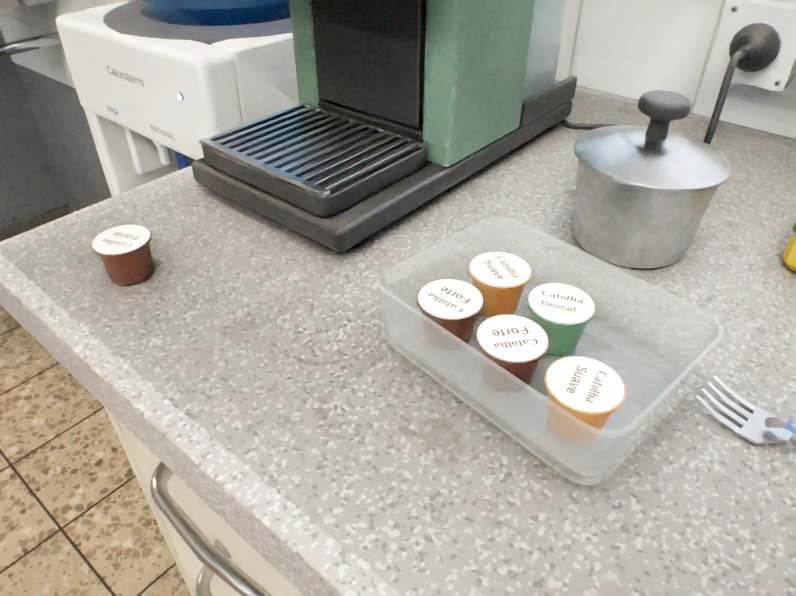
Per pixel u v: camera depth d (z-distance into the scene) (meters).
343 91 0.483
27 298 0.368
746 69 0.520
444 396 0.305
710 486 0.262
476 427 0.289
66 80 1.652
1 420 1.446
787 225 0.447
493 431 0.287
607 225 0.385
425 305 0.314
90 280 0.384
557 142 0.569
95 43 0.660
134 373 0.316
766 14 0.512
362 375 0.317
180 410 0.296
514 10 0.437
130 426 0.327
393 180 0.429
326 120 0.478
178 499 0.531
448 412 0.296
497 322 0.303
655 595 0.223
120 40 0.623
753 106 0.597
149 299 0.367
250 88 0.604
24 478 1.312
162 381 0.312
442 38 0.401
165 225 0.440
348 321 0.352
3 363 1.607
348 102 0.486
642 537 0.242
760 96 0.588
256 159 0.419
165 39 0.603
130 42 0.612
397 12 0.412
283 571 0.263
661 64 0.636
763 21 0.516
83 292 0.373
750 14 0.520
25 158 2.004
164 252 0.411
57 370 1.588
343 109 0.496
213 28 0.626
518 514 0.251
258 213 0.455
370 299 0.370
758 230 0.441
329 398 0.303
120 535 1.207
